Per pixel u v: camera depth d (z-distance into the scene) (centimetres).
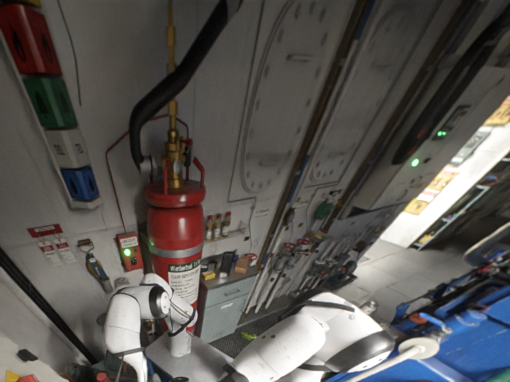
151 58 69.1
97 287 131.0
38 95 57.7
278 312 250.0
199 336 192.9
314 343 28.5
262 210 142.5
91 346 175.1
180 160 79.3
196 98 82.0
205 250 147.9
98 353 187.6
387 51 97.9
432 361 102.0
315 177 138.2
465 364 96.3
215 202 121.6
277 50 80.1
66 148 66.5
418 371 105.5
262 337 33.7
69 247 104.5
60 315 135.1
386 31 91.3
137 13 61.3
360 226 222.0
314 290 34.3
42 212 88.3
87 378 101.9
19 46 50.9
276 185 131.7
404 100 121.9
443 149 146.2
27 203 83.8
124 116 76.9
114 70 67.6
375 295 269.6
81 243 99.5
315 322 28.6
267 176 121.3
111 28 61.3
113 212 100.9
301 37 80.3
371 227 220.9
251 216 140.9
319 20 78.8
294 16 75.0
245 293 164.5
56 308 129.5
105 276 119.4
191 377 101.7
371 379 129.1
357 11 80.7
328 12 78.2
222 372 103.3
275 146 109.4
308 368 47.1
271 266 196.2
